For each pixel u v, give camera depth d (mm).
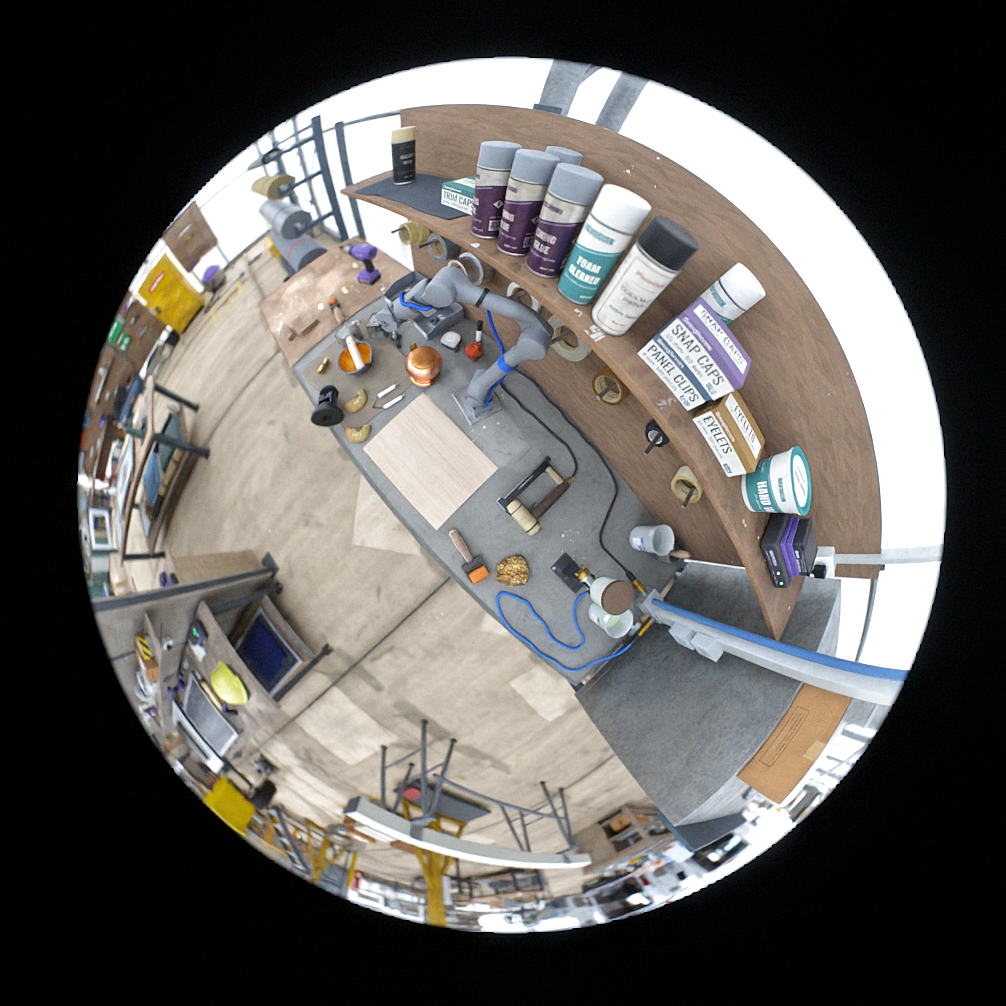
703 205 157
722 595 769
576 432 1001
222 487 1446
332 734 1401
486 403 889
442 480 901
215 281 1194
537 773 1657
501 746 1651
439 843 557
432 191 344
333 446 1679
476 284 666
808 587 436
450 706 1636
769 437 380
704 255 239
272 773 1023
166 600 400
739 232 153
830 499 285
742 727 321
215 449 1443
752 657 410
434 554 881
